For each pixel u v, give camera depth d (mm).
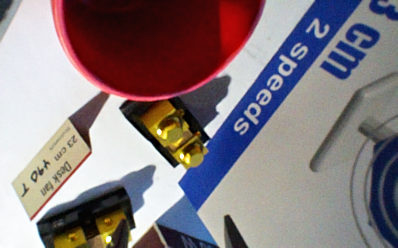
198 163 335
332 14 335
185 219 439
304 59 340
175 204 418
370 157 274
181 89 217
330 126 302
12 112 286
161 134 309
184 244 426
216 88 358
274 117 342
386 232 252
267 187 324
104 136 333
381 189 262
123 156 353
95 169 347
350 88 301
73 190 349
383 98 281
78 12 244
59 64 283
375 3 310
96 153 338
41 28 264
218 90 361
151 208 405
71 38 181
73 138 299
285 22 353
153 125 305
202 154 332
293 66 346
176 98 325
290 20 354
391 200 256
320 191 291
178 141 328
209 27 234
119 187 371
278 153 327
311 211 291
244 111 369
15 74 273
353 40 312
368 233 259
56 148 304
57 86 291
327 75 319
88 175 347
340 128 296
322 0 347
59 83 290
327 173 292
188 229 451
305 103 324
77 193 352
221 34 227
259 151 342
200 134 341
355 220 267
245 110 368
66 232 349
